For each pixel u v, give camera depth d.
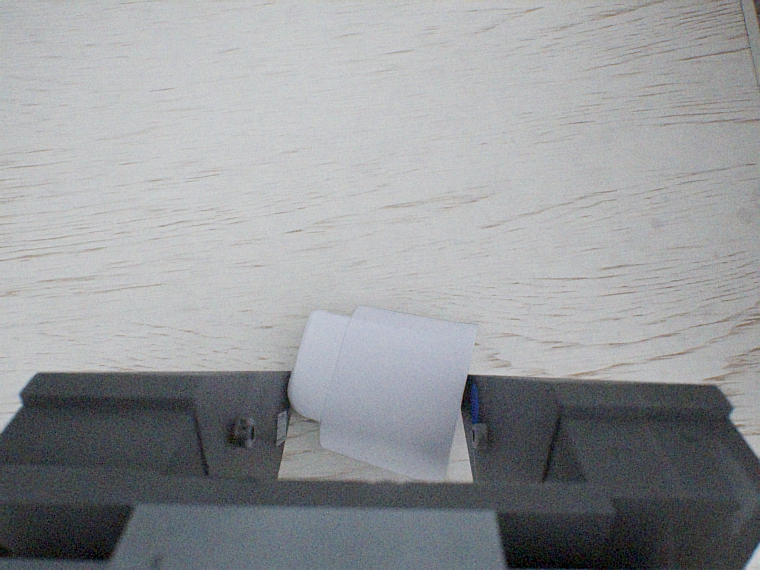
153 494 0.063
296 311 0.192
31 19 0.239
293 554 0.057
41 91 0.227
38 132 0.220
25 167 0.216
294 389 0.158
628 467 0.072
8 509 0.062
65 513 0.063
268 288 0.195
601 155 0.205
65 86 0.227
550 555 0.066
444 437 0.148
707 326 0.183
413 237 0.198
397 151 0.209
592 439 0.076
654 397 0.081
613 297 0.188
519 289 0.190
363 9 0.232
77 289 0.198
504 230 0.197
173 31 0.233
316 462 0.175
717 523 0.071
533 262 0.193
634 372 0.179
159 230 0.204
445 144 0.209
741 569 0.076
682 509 0.069
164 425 0.077
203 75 0.225
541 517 0.062
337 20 0.231
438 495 0.064
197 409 0.081
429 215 0.200
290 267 0.197
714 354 0.180
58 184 0.212
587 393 0.081
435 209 0.201
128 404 0.080
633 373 0.179
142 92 0.224
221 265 0.198
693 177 0.200
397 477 0.173
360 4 0.233
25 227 0.207
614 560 0.075
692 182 0.200
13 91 0.228
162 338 0.191
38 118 0.223
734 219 0.194
